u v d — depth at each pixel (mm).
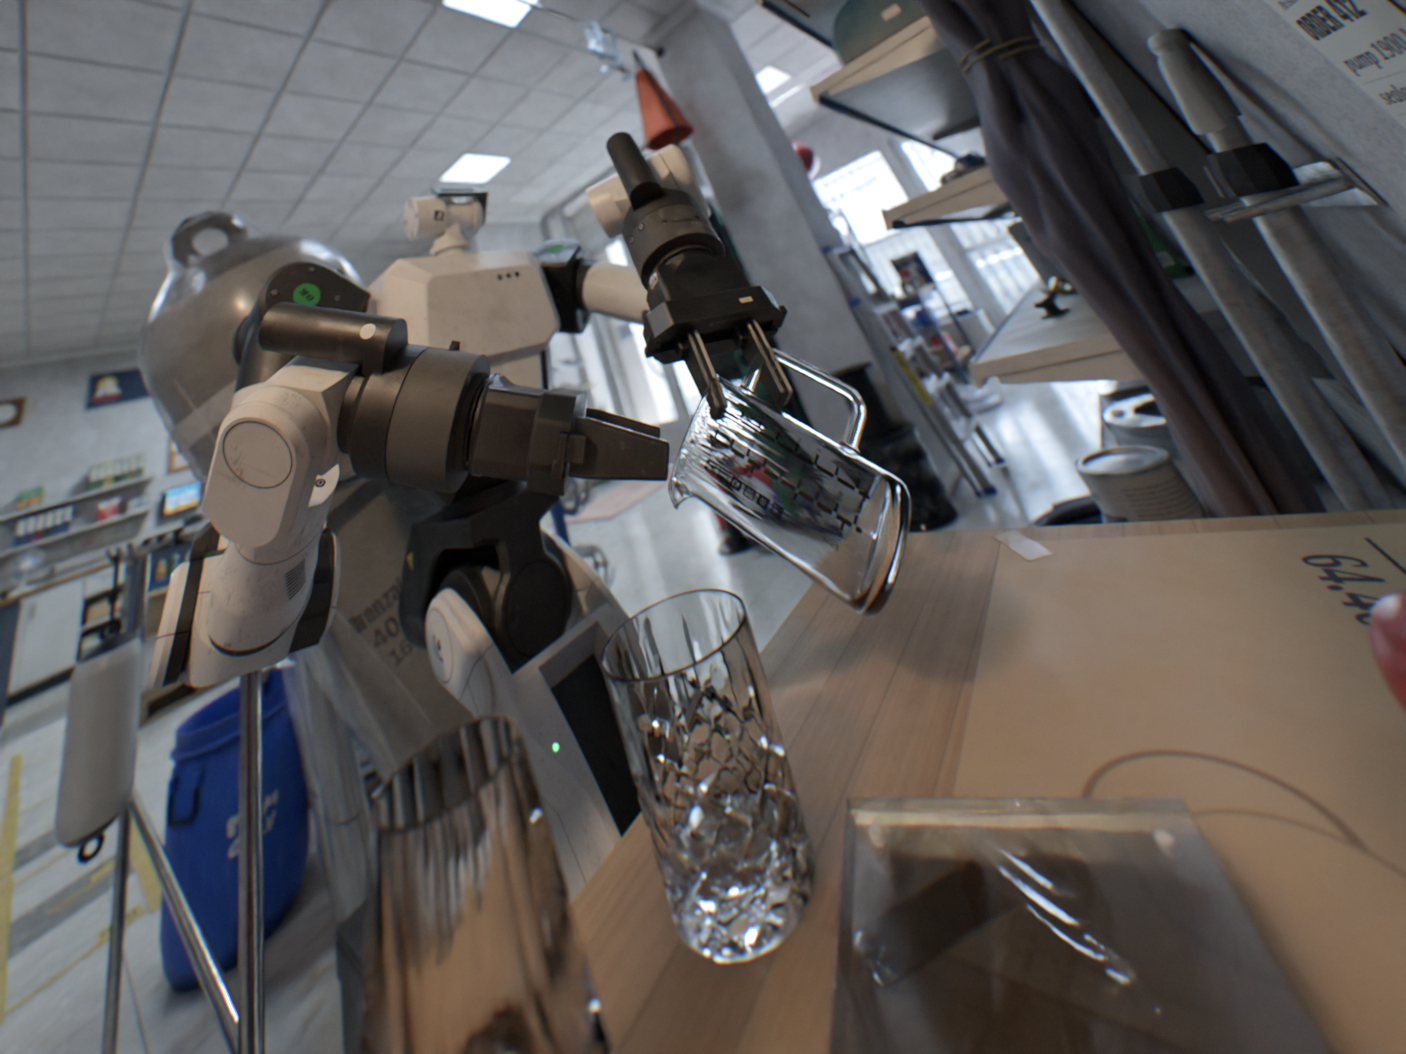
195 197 4201
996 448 2679
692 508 3718
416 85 3776
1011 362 801
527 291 744
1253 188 434
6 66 2611
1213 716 233
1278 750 211
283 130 3769
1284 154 472
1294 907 167
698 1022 189
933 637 344
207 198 4269
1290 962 156
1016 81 702
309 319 355
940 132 1705
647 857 259
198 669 392
